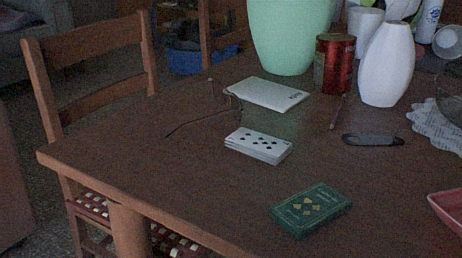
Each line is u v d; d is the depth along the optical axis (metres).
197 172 0.567
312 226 0.458
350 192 0.538
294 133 0.677
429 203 0.523
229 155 0.609
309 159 0.607
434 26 1.147
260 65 0.973
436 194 0.489
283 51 0.861
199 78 0.885
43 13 2.510
